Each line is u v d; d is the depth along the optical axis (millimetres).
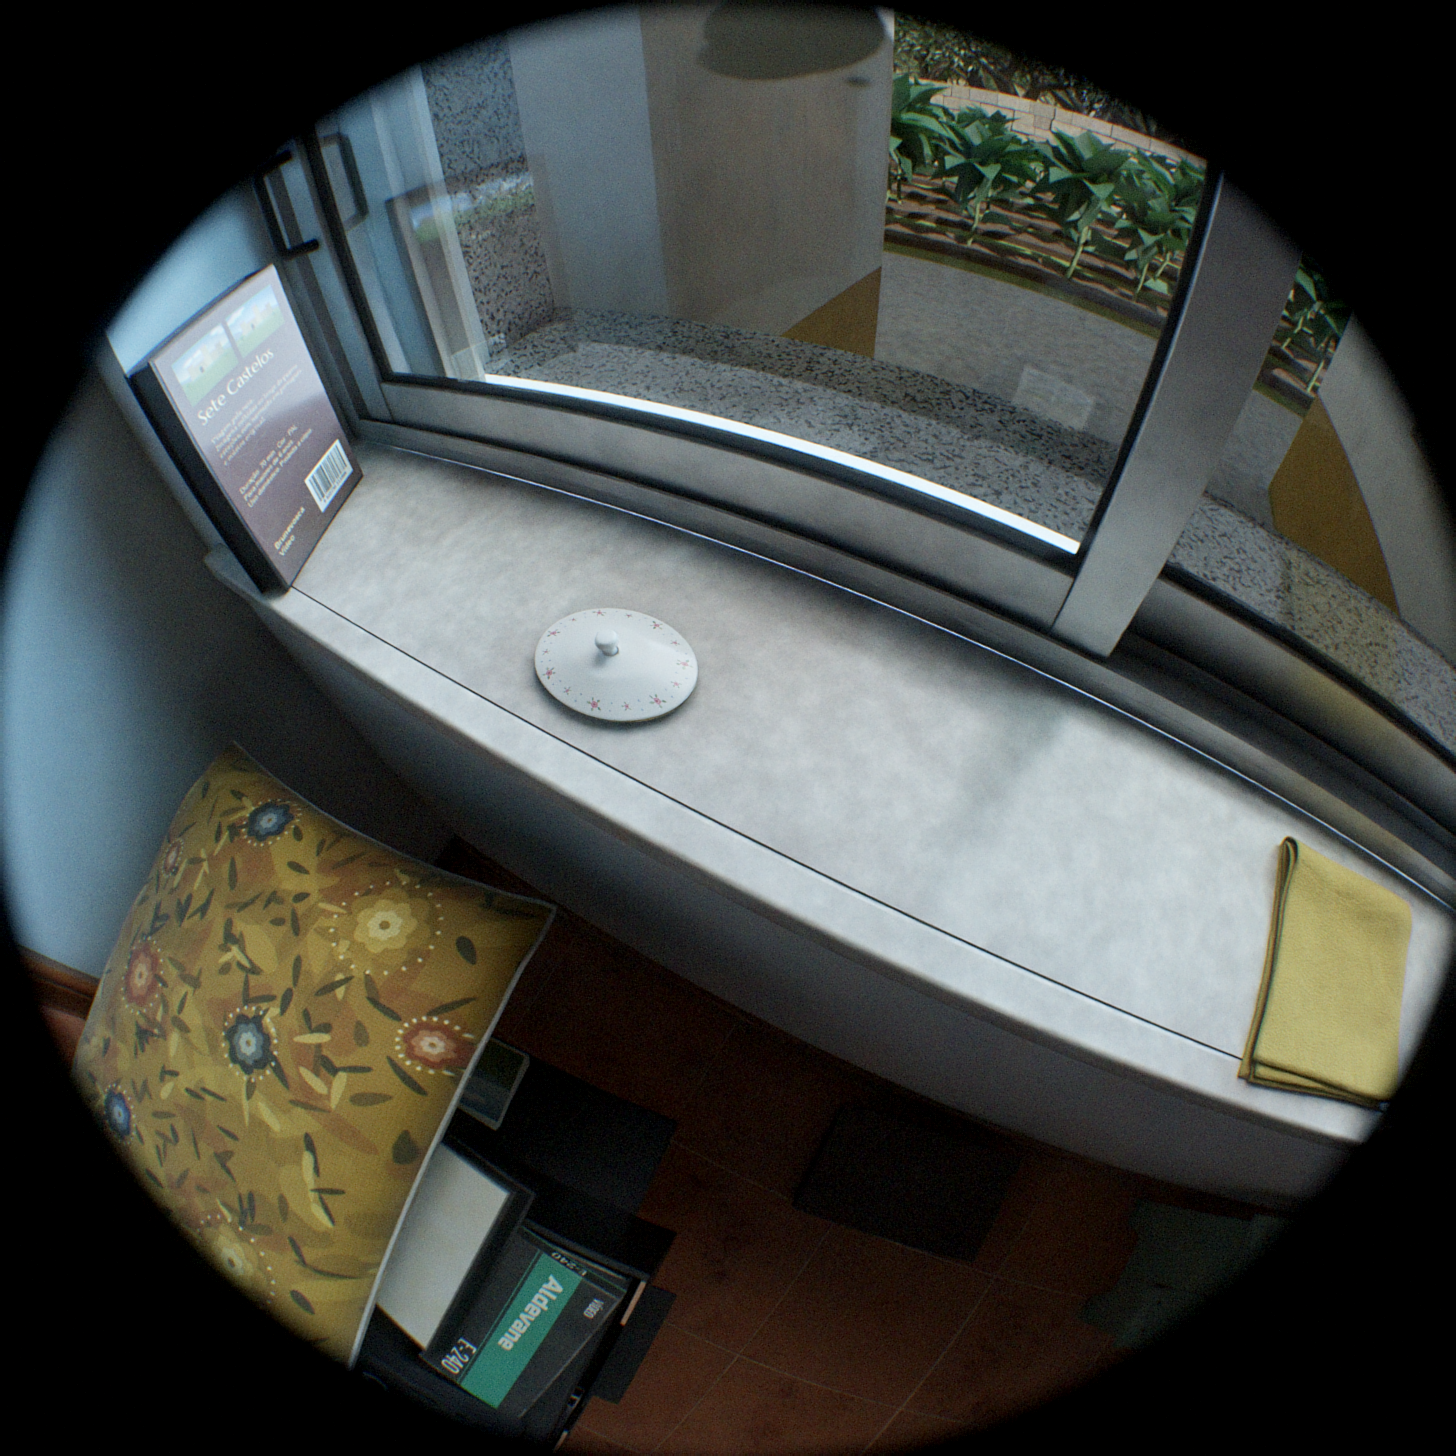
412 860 492
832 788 314
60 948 435
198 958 369
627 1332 468
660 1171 947
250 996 355
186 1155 283
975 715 332
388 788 974
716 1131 984
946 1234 775
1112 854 289
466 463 464
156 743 540
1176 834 291
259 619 630
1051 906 278
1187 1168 574
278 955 378
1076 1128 601
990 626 340
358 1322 279
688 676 340
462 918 432
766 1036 1070
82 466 335
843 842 300
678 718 337
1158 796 303
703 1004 1103
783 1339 764
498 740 334
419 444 472
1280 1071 213
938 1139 864
